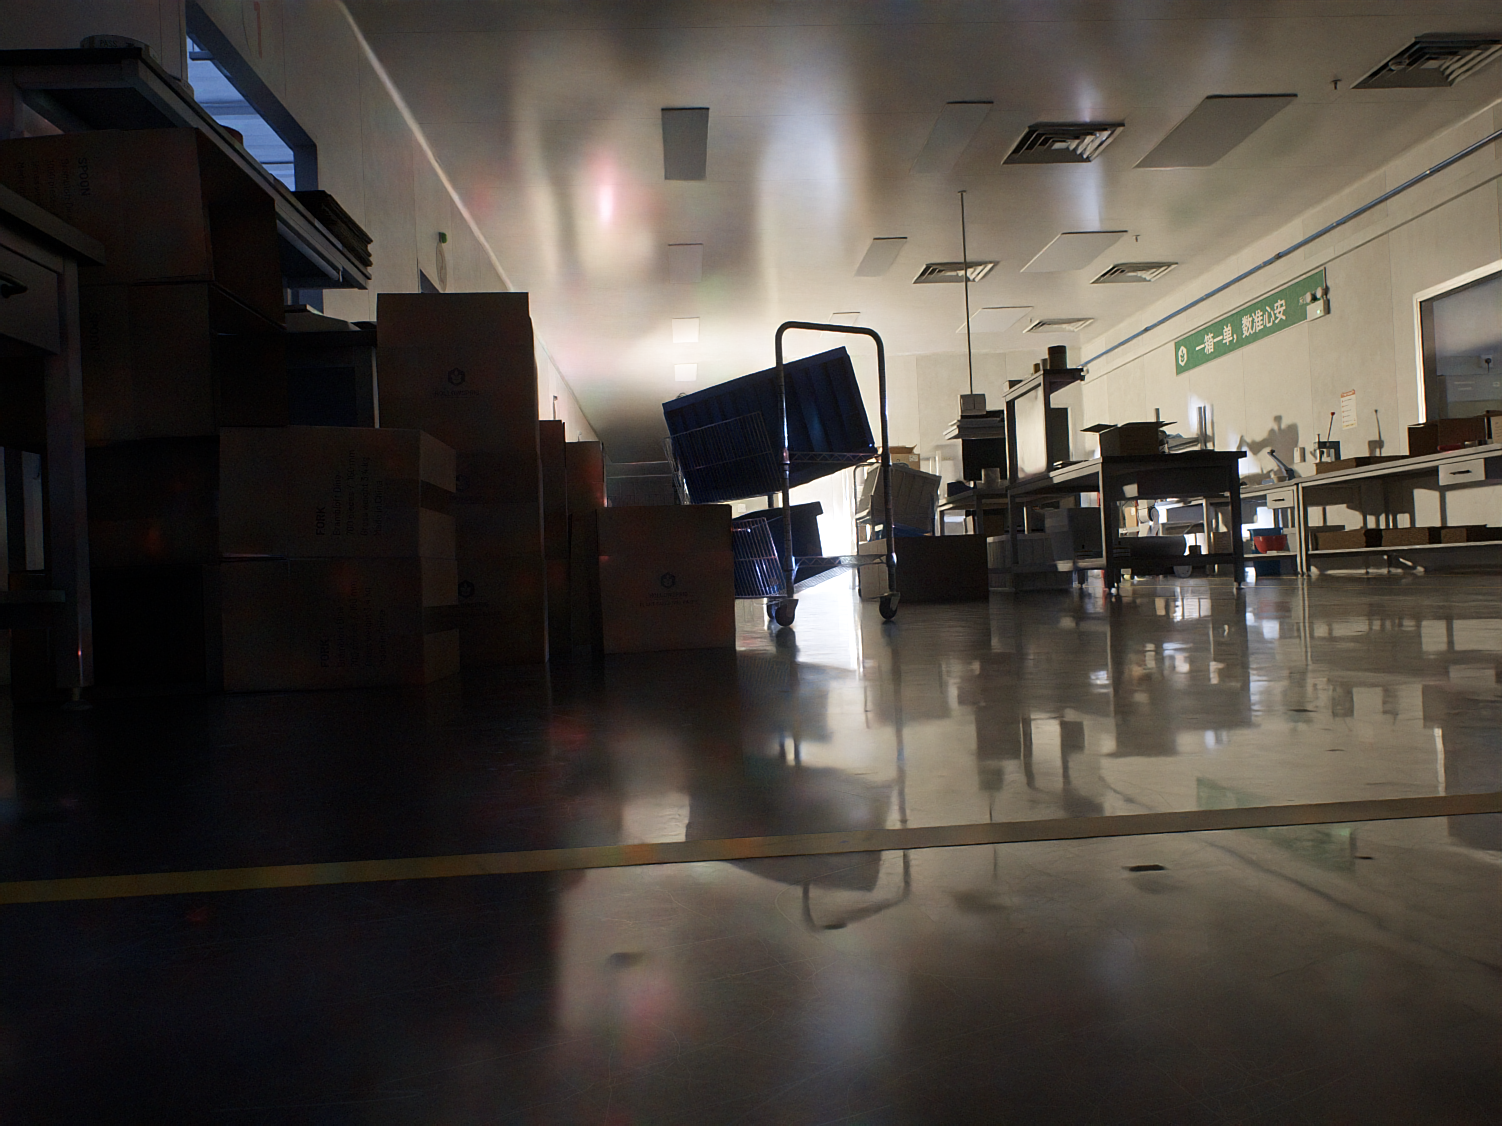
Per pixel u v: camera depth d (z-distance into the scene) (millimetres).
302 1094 361
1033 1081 346
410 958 492
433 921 547
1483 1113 314
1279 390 10672
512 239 9813
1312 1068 346
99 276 2055
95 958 513
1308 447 10224
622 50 6459
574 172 8308
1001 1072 353
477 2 5861
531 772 986
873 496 8187
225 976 480
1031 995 416
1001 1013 401
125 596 2336
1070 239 10544
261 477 2007
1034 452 7200
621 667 2242
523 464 2475
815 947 482
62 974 493
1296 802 722
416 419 2439
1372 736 968
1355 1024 377
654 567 2744
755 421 3931
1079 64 6913
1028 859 611
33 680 2066
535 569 2475
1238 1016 388
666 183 8624
